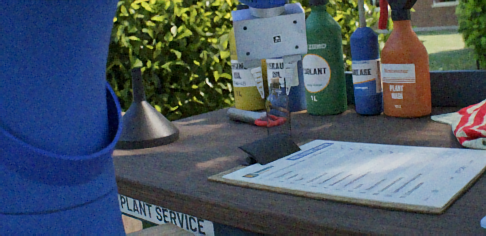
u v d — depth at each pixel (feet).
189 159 2.715
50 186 1.070
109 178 1.208
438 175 1.981
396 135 2.791
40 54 1.031
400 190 1.875
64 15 1.019
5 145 1.019
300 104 3.787
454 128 2.636
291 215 1.808
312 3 3.594
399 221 1.635
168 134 3.126
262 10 2.753
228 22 9.725
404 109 3.184
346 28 9.414
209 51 8.600
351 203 1.849
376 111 3.367
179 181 2.333
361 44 3.351
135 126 3.094
